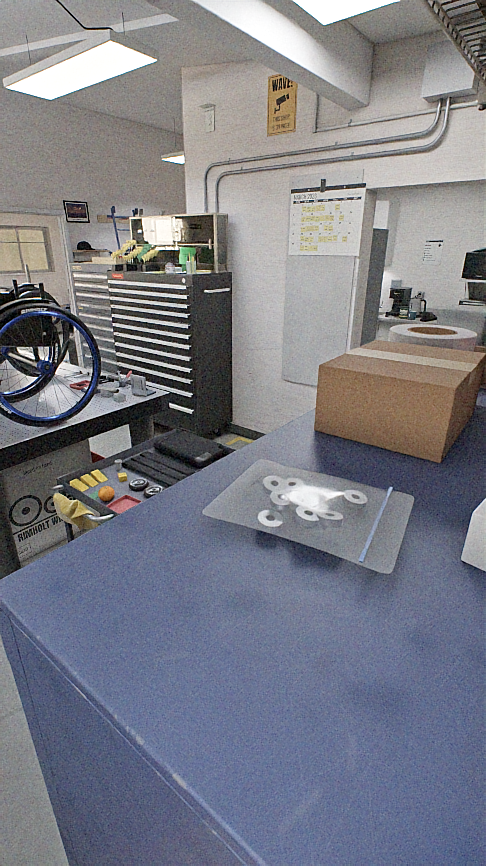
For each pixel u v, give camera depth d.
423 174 2.526
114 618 0.281
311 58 2.064
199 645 0.262
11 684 1.770
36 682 0.302
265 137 3.056
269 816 0.184
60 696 0.274
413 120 2.475
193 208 3.640
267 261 3.352
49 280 9.111
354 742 0.211
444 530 0.370
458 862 0.170
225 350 3.712
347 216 2.854
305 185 2.970
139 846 0.267
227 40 1.773
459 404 0.494
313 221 3.009
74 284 4.321
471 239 4.773
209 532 0.366
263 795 0.191
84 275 4.175
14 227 8.463
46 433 2.074
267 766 0.201
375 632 0.271
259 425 3.923
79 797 0.328
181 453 2.350
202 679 0.242
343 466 0.477
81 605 0.291
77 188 5.402
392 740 0.212
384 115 2.558
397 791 0.192
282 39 1.878
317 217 2.982
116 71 2.724
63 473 2.524
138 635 0.269
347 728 0.217
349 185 2.785
